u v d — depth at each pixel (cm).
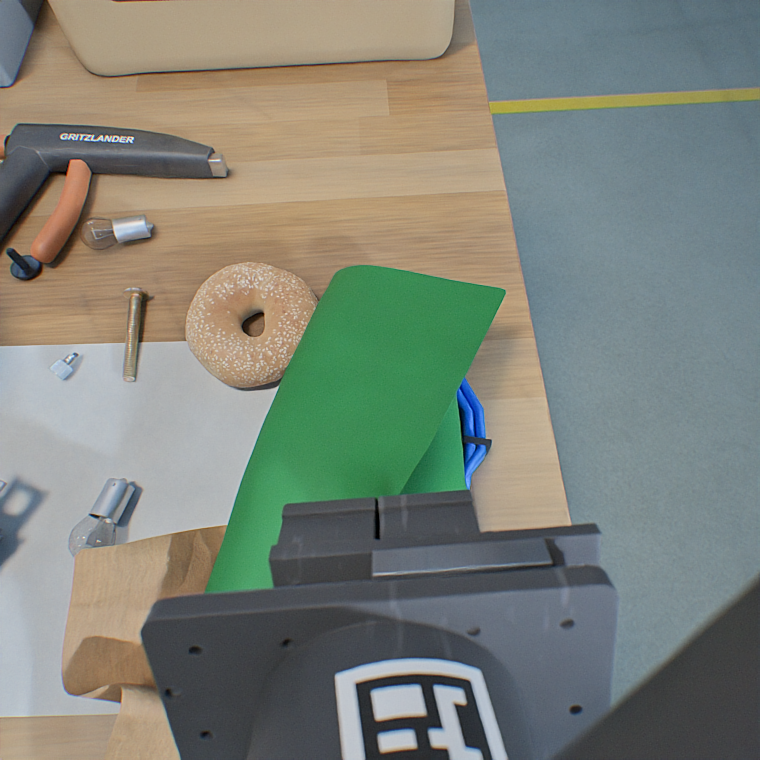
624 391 134.4
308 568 14.0
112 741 25.3
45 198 43.7
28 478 34.5
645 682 5.5
